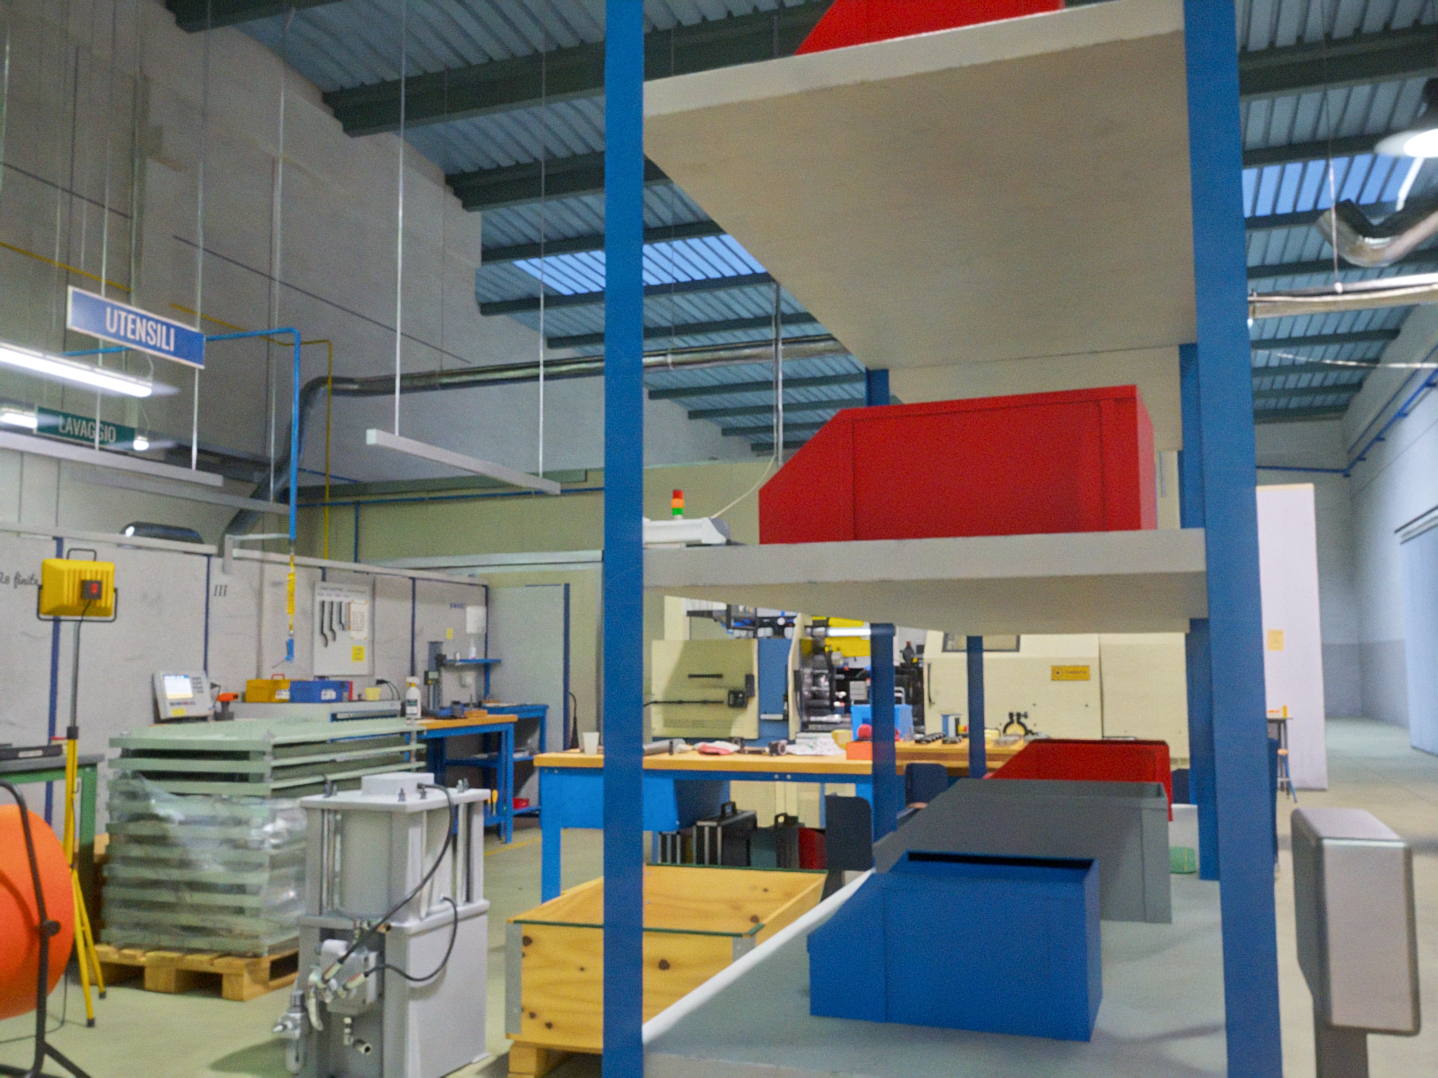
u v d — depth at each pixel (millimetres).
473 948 4068
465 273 15942
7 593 6009
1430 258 18464
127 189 10746
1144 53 973
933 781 4585
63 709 6287
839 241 1403
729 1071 986
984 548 954
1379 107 13873
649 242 17476
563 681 9949
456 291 15722
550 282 19914
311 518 12324
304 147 12801
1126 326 1764
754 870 4877
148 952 5034
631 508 1051
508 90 12757
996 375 2060
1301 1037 4280
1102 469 1108
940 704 6741
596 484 11317
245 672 7531
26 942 3615
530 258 18138
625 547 1050
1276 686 12543
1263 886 867
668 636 8049
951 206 1297
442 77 12812
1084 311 1687
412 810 3803
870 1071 959
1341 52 12310
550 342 23265
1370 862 1049
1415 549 17625
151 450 10707
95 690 6478
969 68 997
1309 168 15460
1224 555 894
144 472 8183
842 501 1194
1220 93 921
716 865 5172
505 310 20875
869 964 1098
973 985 1066
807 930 1468
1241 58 12514
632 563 1047
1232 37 922
